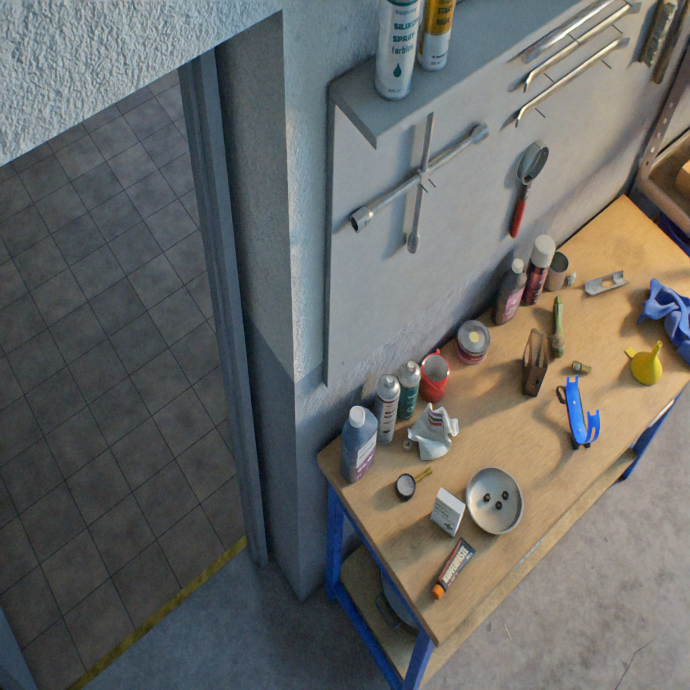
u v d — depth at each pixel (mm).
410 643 2539
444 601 1853
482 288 2197
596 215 2515
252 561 2820
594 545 2898
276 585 2780
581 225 2471
